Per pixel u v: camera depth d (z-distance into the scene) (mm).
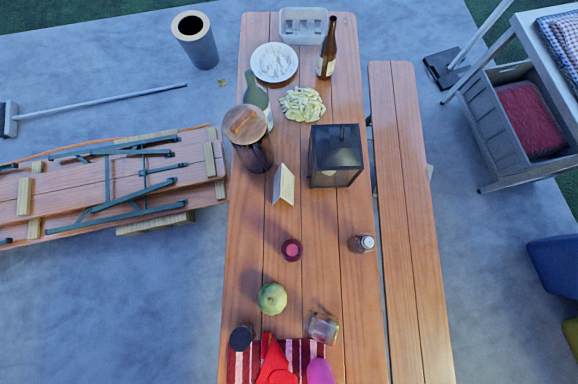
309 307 799
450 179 1717
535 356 1438
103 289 1520
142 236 1604
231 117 678
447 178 1719
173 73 1931
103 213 1470
